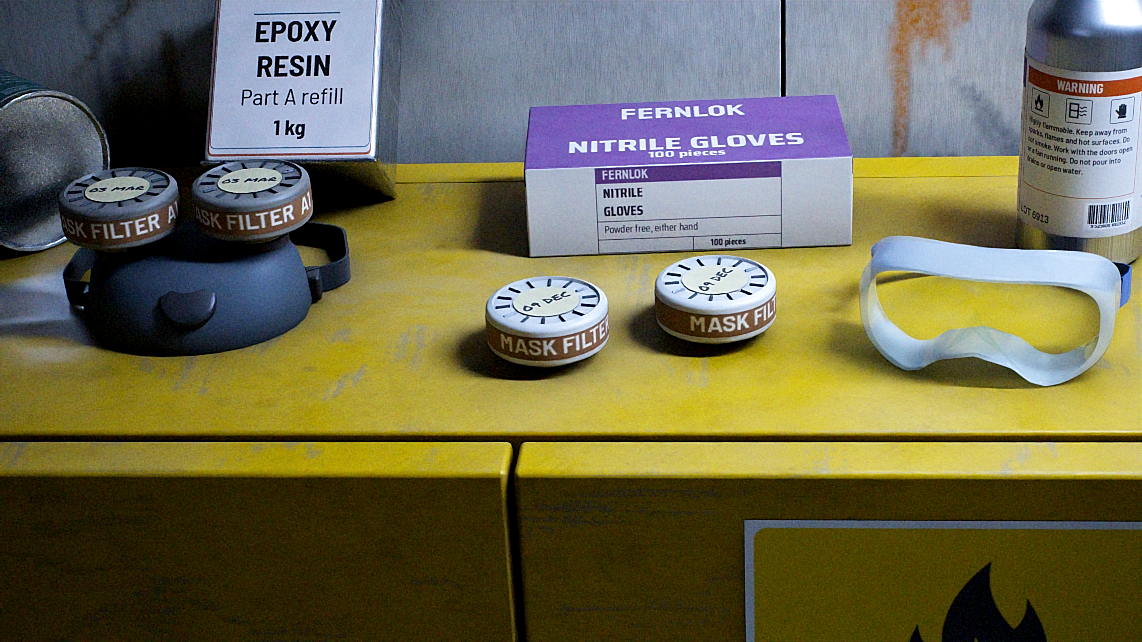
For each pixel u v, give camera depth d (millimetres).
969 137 1582
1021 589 1174
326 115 1460
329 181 1488
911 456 1163
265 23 1483
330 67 1469
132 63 1614
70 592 1234
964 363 1251
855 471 1151
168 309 1299
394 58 1519
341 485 1182
